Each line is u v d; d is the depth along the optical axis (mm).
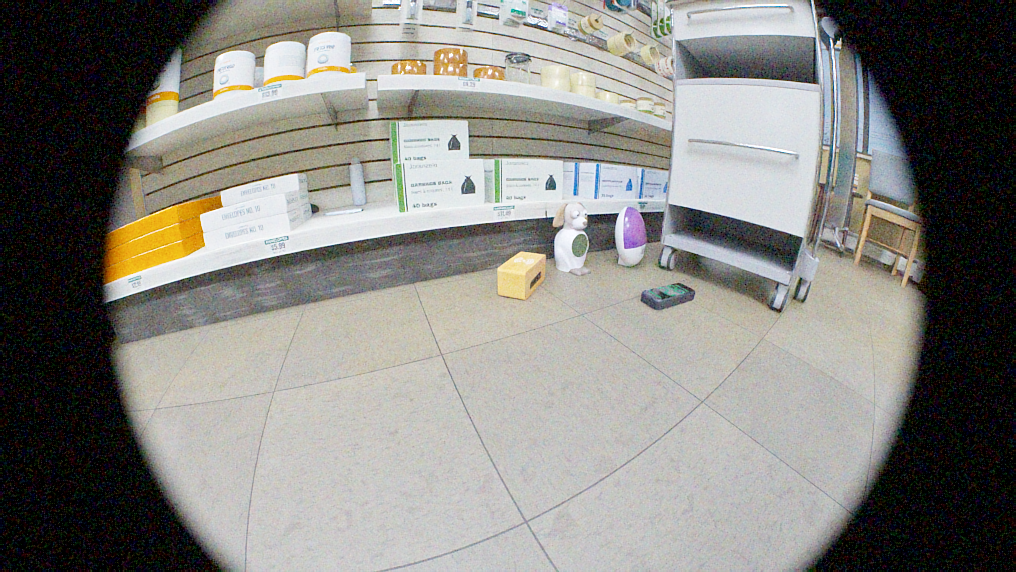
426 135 705
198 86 420
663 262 827
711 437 280
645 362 435
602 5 969
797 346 422
